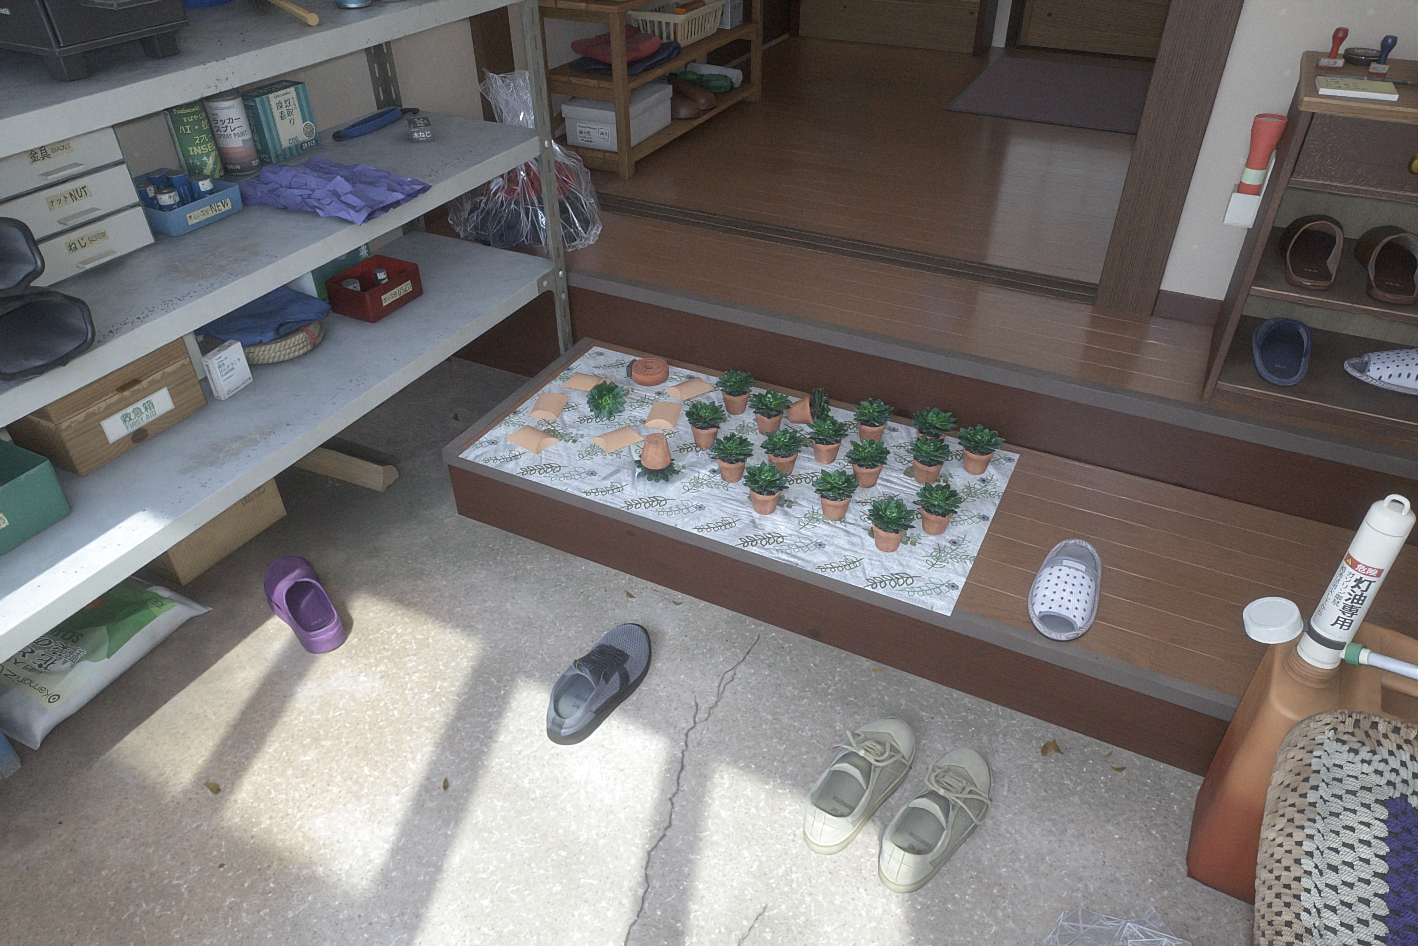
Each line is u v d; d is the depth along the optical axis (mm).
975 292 2171
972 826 1429
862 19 4078
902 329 2032
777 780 1526
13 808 1494
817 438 1883
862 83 3593
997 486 1859
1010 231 2452
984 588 1632
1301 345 1851
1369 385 1744
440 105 2438
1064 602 1541
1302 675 1192
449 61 2425
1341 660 1221
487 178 1919
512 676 1704
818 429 1890
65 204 1434
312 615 1793
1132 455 1873
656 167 2858
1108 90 3477
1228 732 1379
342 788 1520
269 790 1518
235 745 1588
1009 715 1628
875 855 1421
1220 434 1766
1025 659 1563
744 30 3166
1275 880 918
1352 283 1660
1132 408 1816
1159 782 1519
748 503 1821
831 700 1656
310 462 2189
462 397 2458
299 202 1696
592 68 2756
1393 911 883
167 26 1323
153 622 1728
